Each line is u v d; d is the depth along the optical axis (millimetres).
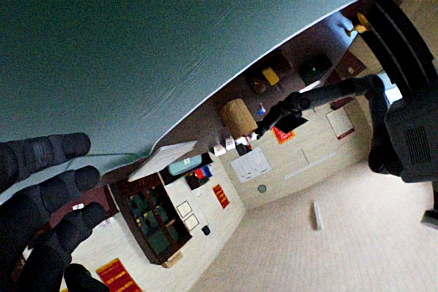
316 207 3095
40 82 81
